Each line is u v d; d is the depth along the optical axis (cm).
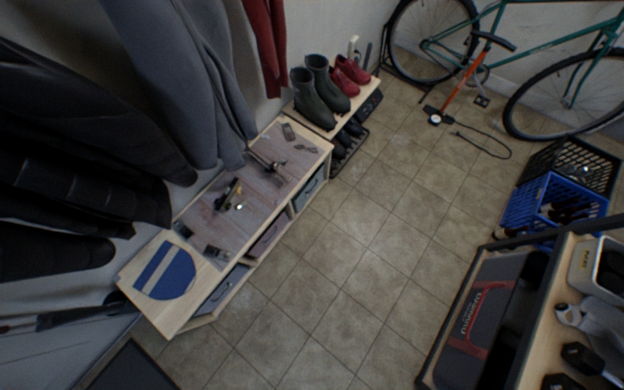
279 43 81.6
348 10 124.9
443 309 129.9
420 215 150.9
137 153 50.6
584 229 85.9
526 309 111.5
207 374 118.5
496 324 95.9
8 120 35.8
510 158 167.4
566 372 73.0
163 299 89.5
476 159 167.0
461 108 185.0
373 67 202.5
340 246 143.3
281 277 136.4
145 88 54.2
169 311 88.4
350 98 129.0
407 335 125.1
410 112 183.4
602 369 67.2
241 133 88.2
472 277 129.8
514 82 180.0
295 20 96.7
